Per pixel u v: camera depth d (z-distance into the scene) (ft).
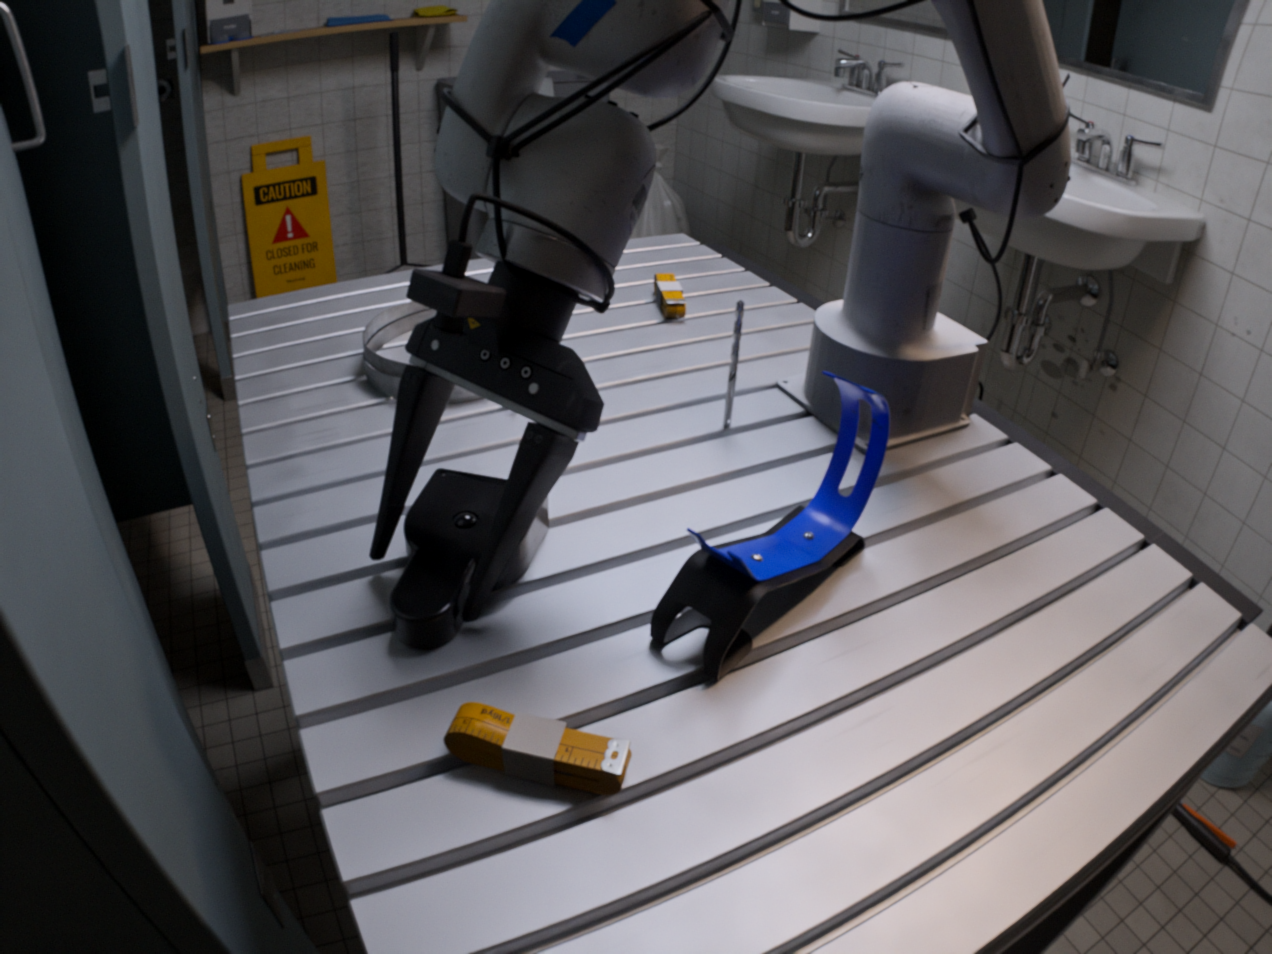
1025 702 1.448
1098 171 4.469
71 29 2.613
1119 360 4.962
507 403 1.479
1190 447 4.551
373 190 8.378
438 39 7.752
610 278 1.426
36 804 0.988
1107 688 1.419
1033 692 1.447
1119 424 5.081
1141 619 1.622
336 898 3.296
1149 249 4.409
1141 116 4.227
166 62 6.537
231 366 7.072
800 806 1.220
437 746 1.287
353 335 2.577
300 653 1.461
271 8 6.753
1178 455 4.655
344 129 7.853
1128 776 1.235
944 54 5.596
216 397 7.071
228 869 1.683
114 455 3.717
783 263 8.344
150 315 3.017
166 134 6.940
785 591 1.647
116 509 3.866
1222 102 3.696
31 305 1.437
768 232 8.445
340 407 2.185
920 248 1.920
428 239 8.987
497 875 1.097
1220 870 3.359
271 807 3.667
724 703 1.398
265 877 2.083
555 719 1.353
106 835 1.083
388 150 8.207
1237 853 3.433
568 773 1.218
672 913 1.060
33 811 0.991
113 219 3.134
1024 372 5.811
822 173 7.400
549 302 1.424
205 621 4.708
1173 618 1.585
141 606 2.755
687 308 2.846
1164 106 4.048
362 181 8.264
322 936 3.118
